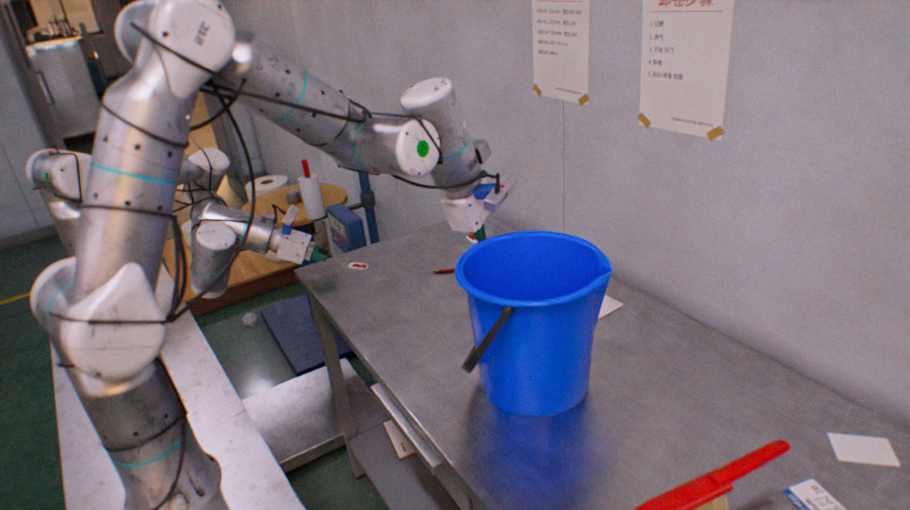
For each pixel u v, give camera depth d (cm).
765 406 100.1
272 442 211.2
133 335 71.2
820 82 90.3
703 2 103.4
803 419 96.4
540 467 93.1
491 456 96.3
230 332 297.6
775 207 104.1
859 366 99.2
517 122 165.1
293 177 434.0
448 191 110.2
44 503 203.5
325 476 204.4
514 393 101.9
